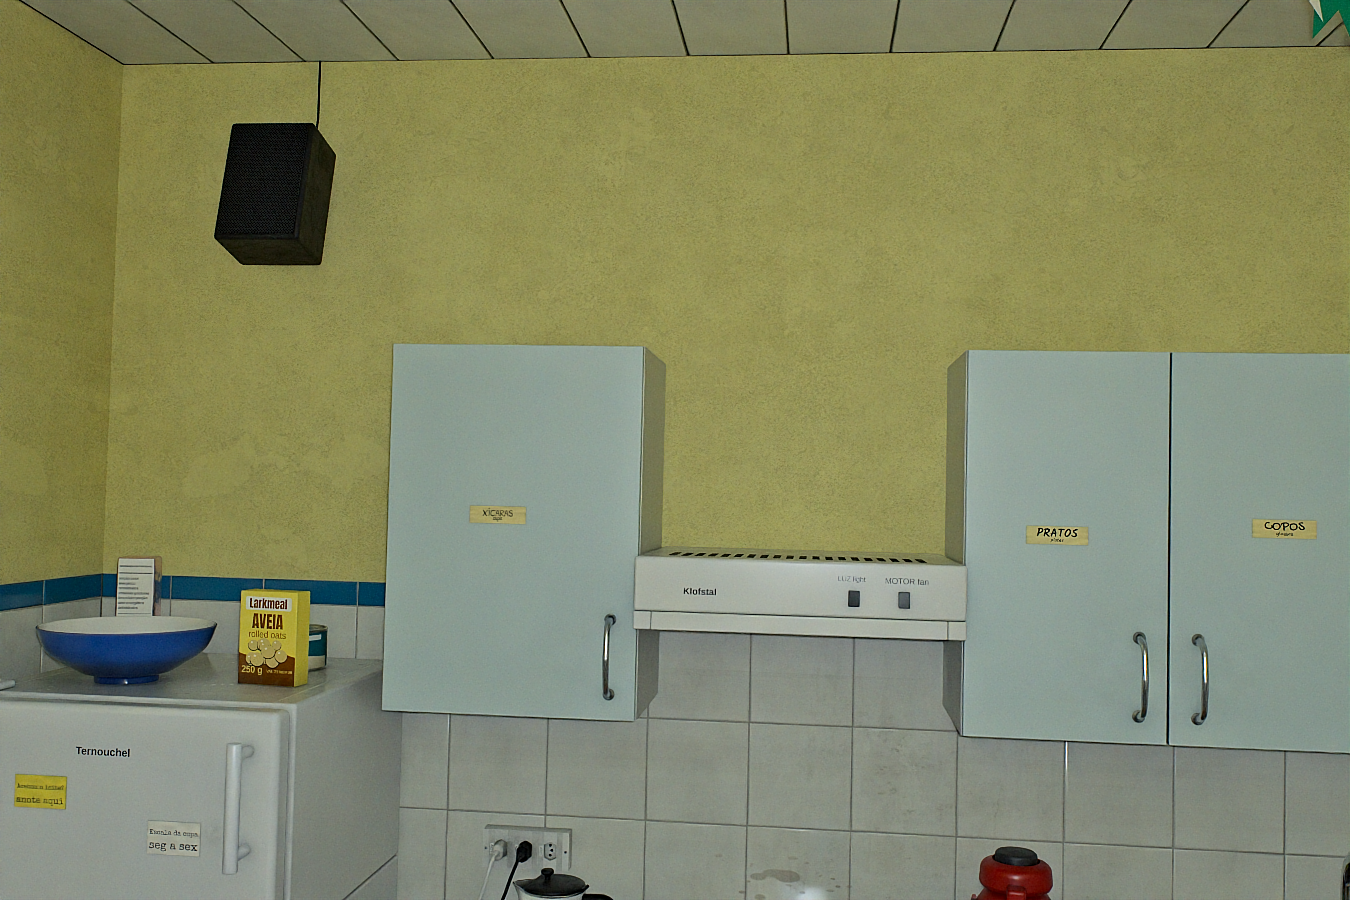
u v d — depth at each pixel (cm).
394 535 223.8
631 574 218.8
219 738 194.3
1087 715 209.5
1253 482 208.0
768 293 251.3
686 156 254.3
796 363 250.2
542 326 256.2
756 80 253.3
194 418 263.6
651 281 254.1
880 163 249.9
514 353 222.7
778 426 250.1
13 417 234.2
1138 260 243.6
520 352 222.6
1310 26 231.6
